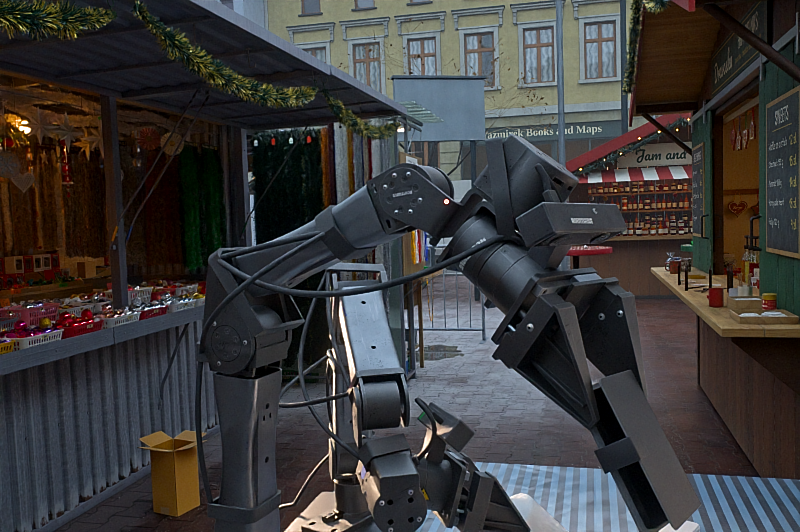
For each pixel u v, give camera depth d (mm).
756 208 5467
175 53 2330
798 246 2779
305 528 1165
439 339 8340
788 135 2887
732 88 3955
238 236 5496
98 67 3279
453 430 836
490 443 4473
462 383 6102
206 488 777
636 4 4304
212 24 2732
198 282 5480
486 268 633
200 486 3915
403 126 6544
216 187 5202
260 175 6013
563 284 602
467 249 646
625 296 631
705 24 4625
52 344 3035
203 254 5007
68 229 4912
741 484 1426
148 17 2157
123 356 3969
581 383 551
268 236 6039
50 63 3138
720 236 4848
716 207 4878
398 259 5977
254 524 773
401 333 6017
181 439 3675
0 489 3103
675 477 573
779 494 1370
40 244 7089
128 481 3957
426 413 860
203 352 767
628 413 566
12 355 2823
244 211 5380
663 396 5444
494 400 5506
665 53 4969
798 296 2836
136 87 3741
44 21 1730
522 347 571
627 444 540
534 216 561
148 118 4621
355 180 5773
